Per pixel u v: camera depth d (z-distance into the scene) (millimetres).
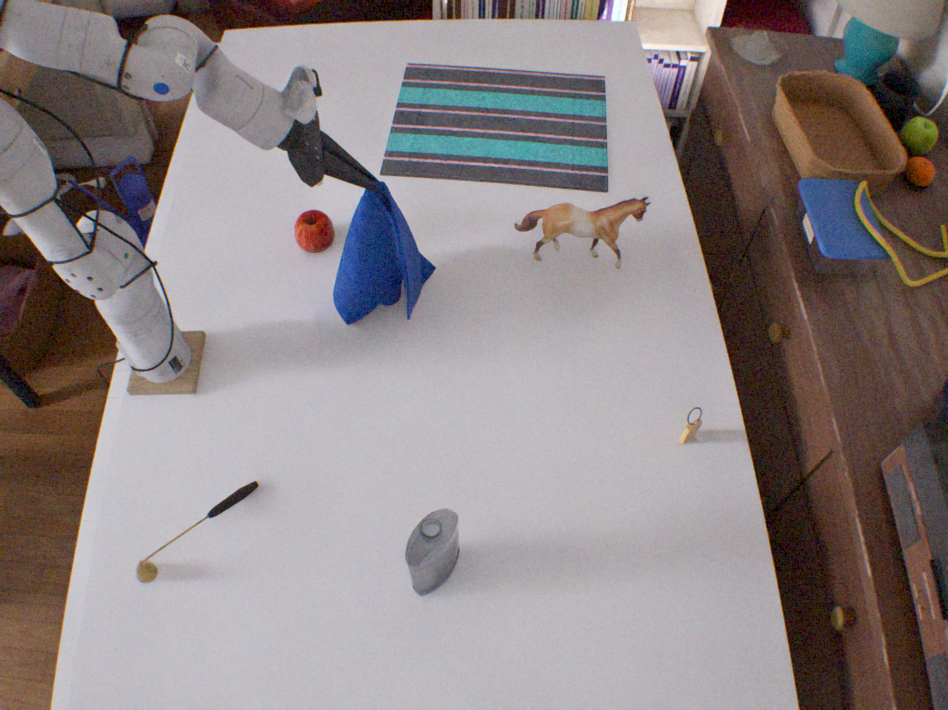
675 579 1057
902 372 1100
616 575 1061
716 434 1183
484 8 1879
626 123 1574
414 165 1490
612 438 1178
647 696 969
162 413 1192
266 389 1219
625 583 1055
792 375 1247
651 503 1120
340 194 1452
